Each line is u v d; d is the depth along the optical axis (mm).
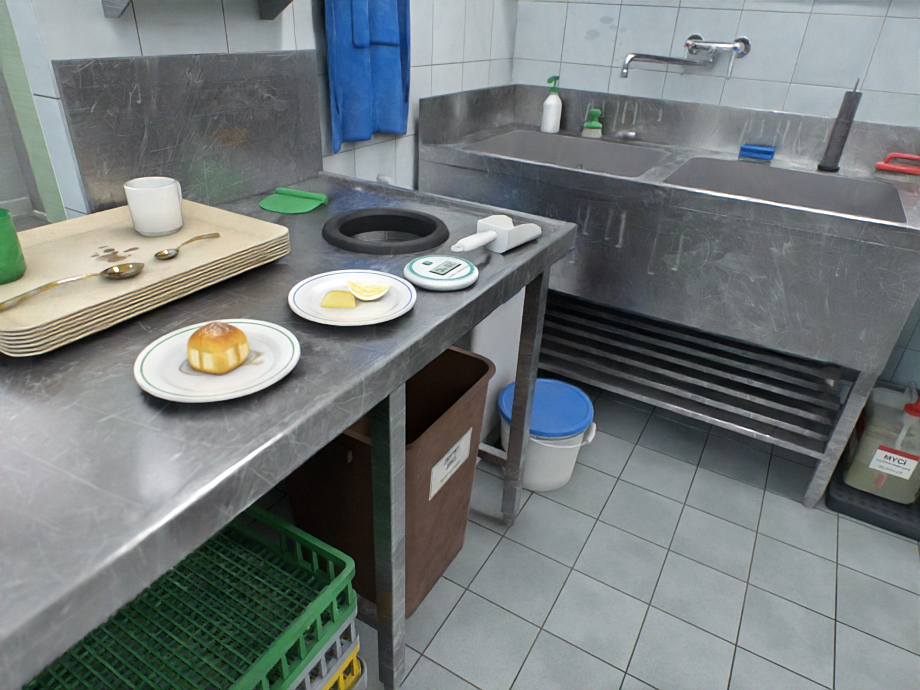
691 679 1307
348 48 1513
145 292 807
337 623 971
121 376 704
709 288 1639
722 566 1583
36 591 433
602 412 2174
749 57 1980
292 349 743
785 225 1478
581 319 2381
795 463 1969
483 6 2080
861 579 1565
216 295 907
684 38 2053
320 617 921
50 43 974
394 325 847
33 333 697
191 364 705
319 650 944
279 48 1376
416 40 1809
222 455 591
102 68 1012
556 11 2228
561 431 1657
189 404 662
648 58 1884
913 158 1784
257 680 814
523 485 1803
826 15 1835
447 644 1354
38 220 1164
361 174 1763
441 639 1364
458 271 984
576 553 1600
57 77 963
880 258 1407
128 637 938
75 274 862
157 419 636
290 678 890
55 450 586
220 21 1228
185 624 970
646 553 1610
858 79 1762
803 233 1468
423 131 1898
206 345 684
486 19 2121
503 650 1347
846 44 1839
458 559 1565
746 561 1601
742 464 1953
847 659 1364
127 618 967
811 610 1476
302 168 1485
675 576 1548
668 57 1912
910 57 1775
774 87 1978
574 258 1809
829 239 1445
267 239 974
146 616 970
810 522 1737
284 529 1038
